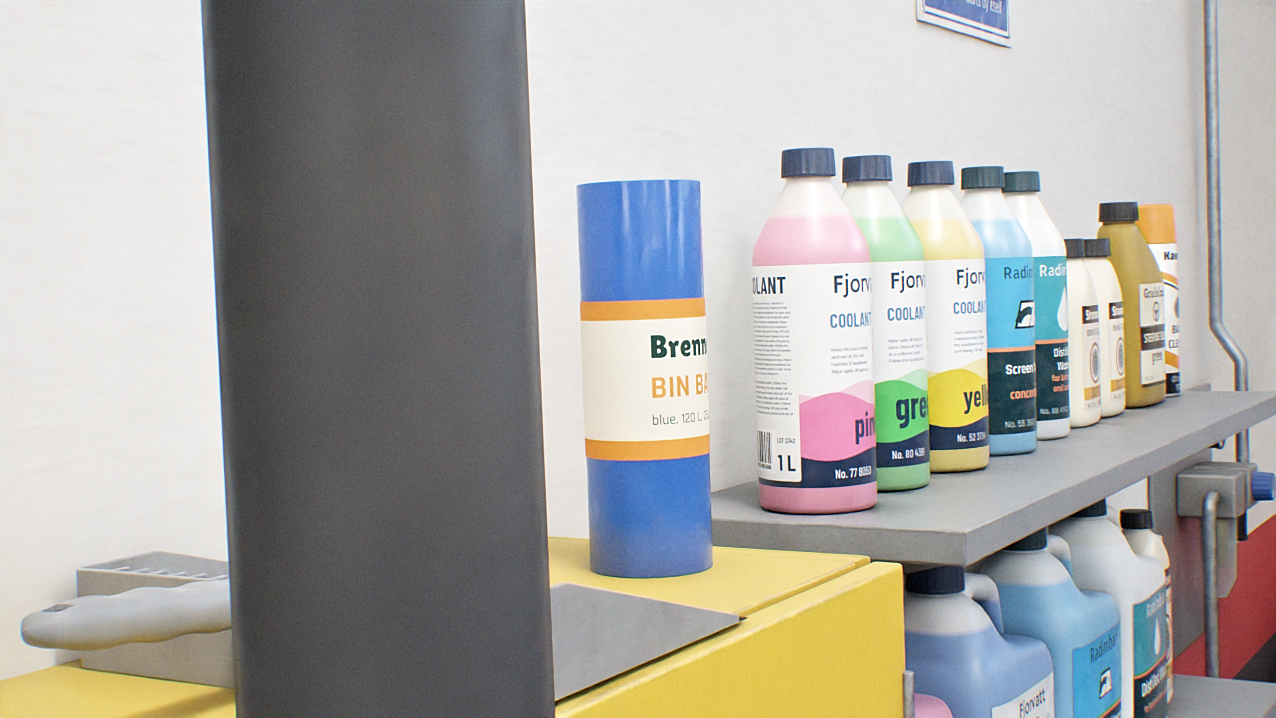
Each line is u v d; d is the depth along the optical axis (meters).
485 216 0.375
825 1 1.554
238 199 0.371
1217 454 2.987
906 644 1.407
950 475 1.382
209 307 0.884
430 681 0.367
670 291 0.962
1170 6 2.699
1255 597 3.277
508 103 0.381
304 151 0.361
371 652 0.364
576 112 1.190
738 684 0.820
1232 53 3.109
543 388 1.153
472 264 0.371
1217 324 2.830
